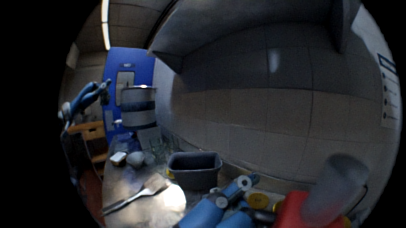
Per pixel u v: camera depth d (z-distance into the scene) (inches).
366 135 3.86
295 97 10.39
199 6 7.07
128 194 6.42
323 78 7.90
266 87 12.37
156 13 27.16
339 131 7.07
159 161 18.68
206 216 2.89
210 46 17.07
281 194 11.22
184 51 19.93
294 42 9.07
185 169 15.26
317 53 7.64
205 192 12.66
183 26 10.72
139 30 34.67
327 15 3.60
